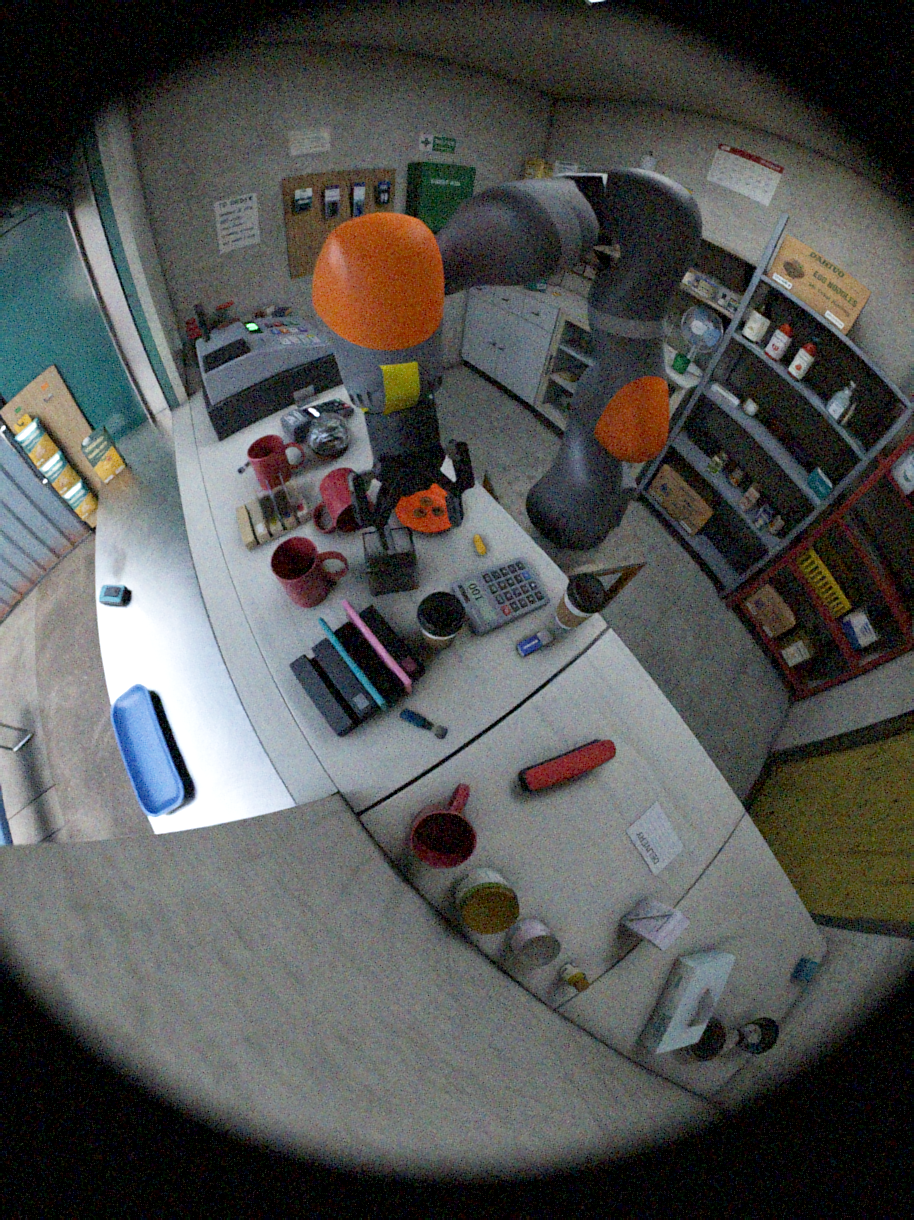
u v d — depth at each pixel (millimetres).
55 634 1200
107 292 395
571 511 816
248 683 513
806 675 1450
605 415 569
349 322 241
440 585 632
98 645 1253
